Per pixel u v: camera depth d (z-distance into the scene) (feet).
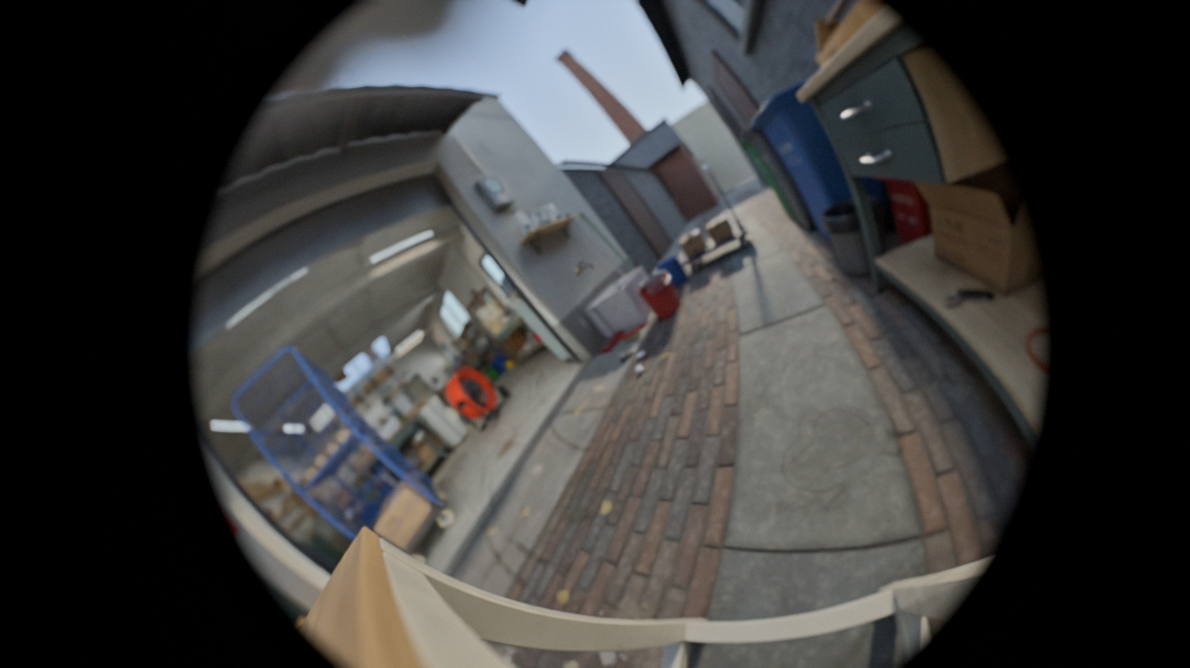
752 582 0.996
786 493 1.384
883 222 2.259
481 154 5.632
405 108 2.686
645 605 1.220
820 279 2.999
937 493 0.514
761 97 4.824
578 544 2.103
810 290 3.001
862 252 2.108
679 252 12.021
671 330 5.147
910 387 1.107
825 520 1.017
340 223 2.768
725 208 16.133
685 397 3.188
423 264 12.506
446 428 8.795
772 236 5.682
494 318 14.435
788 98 1.862
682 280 7.243
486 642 1.187
